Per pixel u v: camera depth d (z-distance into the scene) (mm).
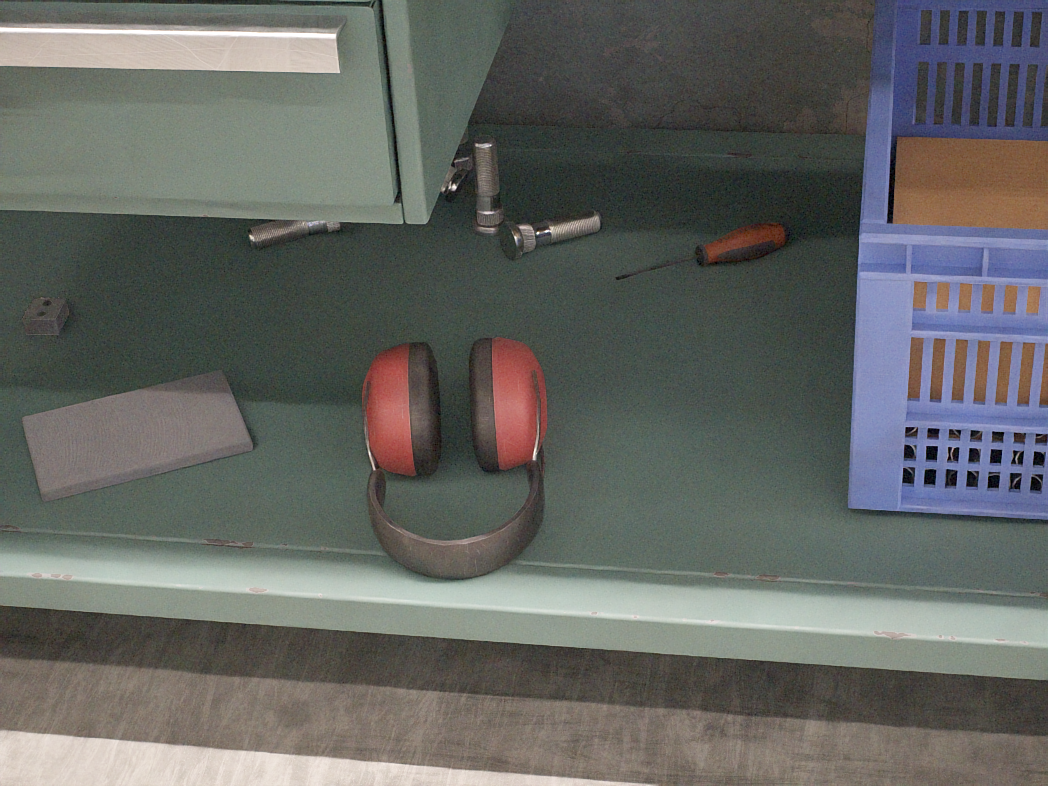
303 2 1089
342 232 1697
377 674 1494
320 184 1147
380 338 1564
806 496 1377
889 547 1328
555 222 1648
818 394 1471
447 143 1200
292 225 1674
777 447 1423
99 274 1665
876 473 1325
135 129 1147
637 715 1444
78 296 1639
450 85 1200
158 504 1411
